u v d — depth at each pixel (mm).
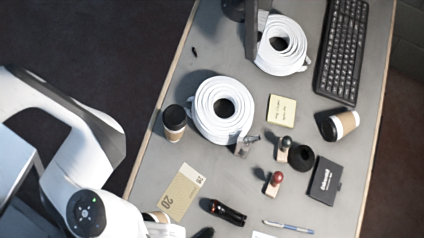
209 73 1617
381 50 1723
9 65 845
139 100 2588
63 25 2707
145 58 2680
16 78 835
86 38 2691
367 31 1746
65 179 901
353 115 1555
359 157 1562
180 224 1430
